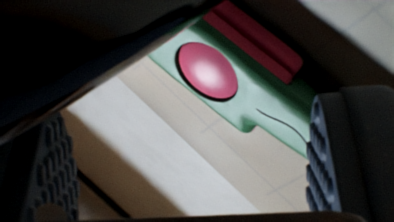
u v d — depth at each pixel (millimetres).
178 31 122
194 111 213
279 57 177
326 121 127
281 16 178
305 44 179
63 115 246
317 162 134
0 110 102
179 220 68
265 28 180
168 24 118
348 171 118
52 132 133
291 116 176
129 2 111
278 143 204
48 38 104
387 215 110
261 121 182
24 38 101
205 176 228
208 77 182
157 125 225
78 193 153
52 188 131
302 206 214
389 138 122
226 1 179
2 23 99
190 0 120
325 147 127
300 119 176
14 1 100
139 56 117
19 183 120
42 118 109
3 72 100
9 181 120
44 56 104
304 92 176
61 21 104
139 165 242
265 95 177
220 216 68
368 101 129
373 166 117
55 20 104
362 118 126
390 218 109
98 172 256
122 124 233
